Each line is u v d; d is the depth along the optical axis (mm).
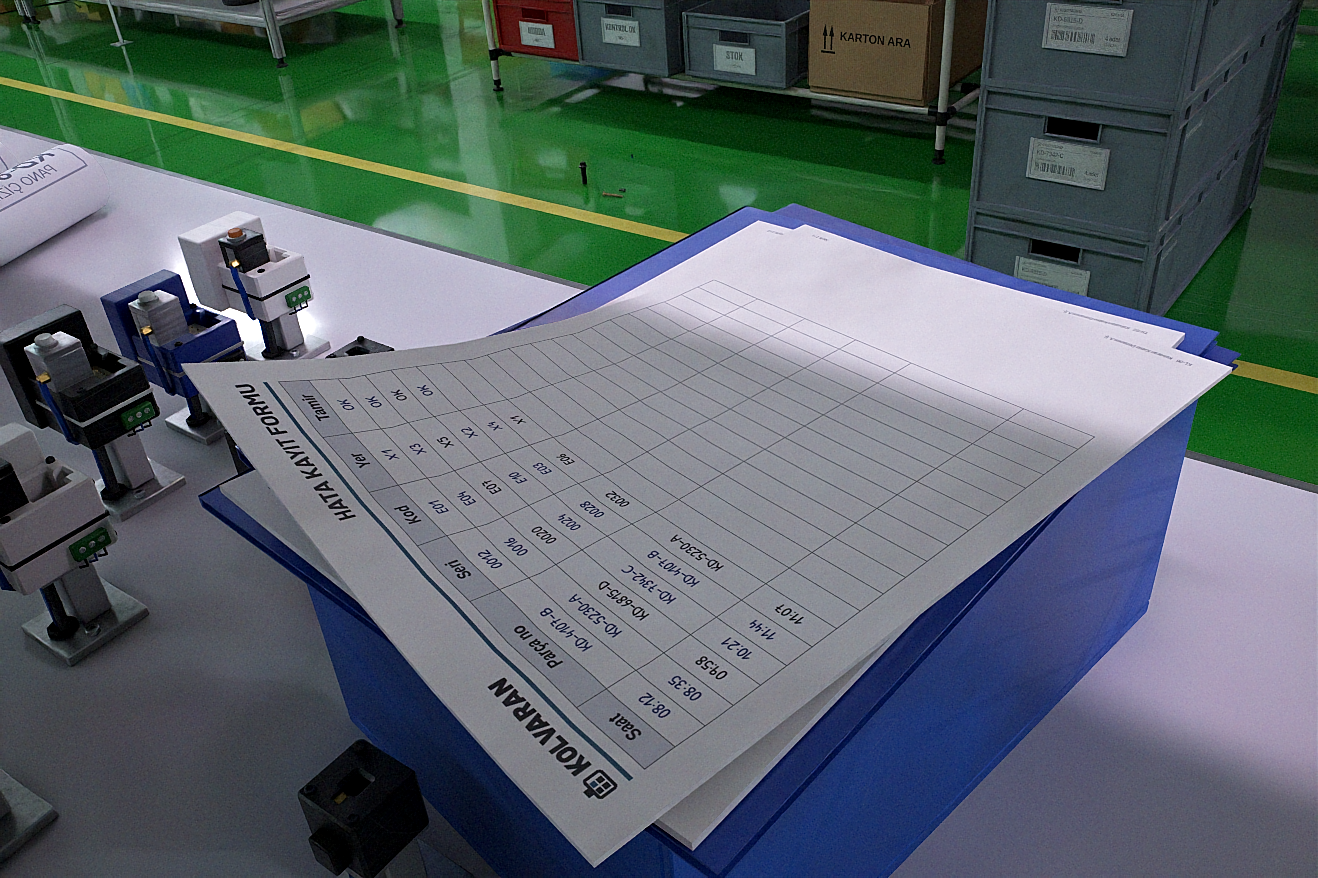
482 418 393
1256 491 589
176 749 491
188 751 490
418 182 3615
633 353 444
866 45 3428
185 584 585
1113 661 497
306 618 557
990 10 2224
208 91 4689
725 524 351
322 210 3467
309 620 555
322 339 793
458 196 3487
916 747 385
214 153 4002
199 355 674
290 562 361
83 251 974
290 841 447
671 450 386
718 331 457
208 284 753
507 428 391
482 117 4139
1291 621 510
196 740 495
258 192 3638
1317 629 504
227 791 470
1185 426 456
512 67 4679
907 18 3312
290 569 365
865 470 369
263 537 373
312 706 507
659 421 401
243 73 4893
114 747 494
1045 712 471
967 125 3711
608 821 259
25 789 470
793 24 3579
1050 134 2275
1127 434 374
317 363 391
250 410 358
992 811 436
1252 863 410
